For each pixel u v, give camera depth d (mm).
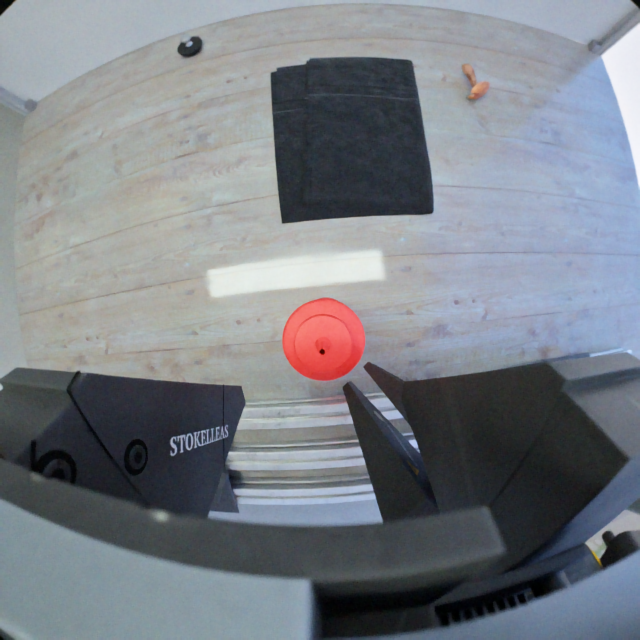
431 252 320
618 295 317
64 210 320
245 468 327
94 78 289
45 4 144
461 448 62
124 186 316
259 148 309
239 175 314
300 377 342
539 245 314
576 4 189
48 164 310
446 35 275
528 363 334
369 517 1247
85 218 322
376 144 298
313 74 286
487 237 316
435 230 317
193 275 330
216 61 290
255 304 333
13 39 163
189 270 329
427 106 295
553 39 261
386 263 324
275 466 326
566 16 216
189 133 306
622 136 279
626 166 287
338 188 307
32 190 315
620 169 289
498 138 297
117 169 312
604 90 268
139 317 338
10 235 517
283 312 333
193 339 340
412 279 325
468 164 304
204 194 317
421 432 95
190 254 327
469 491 55
